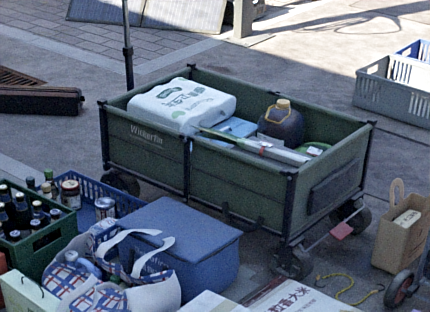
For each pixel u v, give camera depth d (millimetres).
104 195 3064
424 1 5722
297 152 2721
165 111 2871
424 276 2613
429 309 2620
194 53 4666
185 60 4567
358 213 2935
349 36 4989
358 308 2628
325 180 2632
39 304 2326
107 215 2994
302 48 4776
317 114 2918
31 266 2575
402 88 3797
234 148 2738
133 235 2606
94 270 2475
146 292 2312
